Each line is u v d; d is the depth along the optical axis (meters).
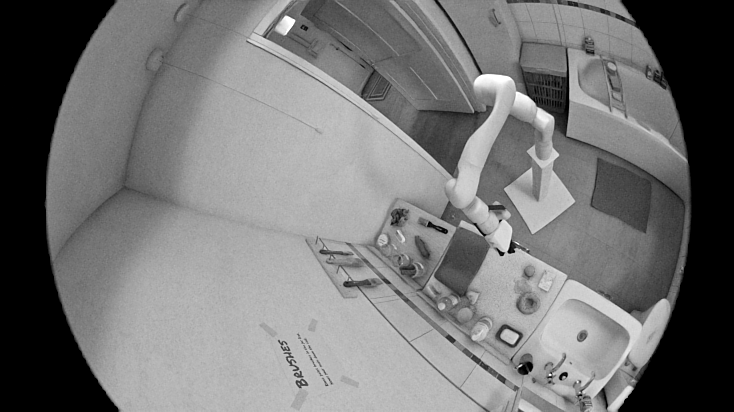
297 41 2.732
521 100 0.429
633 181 0.499
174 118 0.488
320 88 0.831
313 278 0.728
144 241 0.325
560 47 0.683
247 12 0.463
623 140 0.482
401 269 0.957
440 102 2.051
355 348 0.464
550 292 0.528
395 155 1.268
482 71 1.435
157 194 0.530
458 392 0.366
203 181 0.666
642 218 0.392
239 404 0.167
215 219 0.718
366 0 0.936
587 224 0.864
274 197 0.905
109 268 0.151
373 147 1.143
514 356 0.530
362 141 1.084
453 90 1.681
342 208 1.175
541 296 0.554
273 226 0.953
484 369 0.480
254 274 0.563
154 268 0.293
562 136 1.118
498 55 1.115
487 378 0.427
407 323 0.672
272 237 0.874
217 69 0.524
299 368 0.323
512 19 0.804
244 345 0.306
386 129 1.148
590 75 0.630
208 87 0.535
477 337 0.553
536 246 1.179
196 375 0.164
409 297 0.901
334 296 0.678
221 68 0.533
